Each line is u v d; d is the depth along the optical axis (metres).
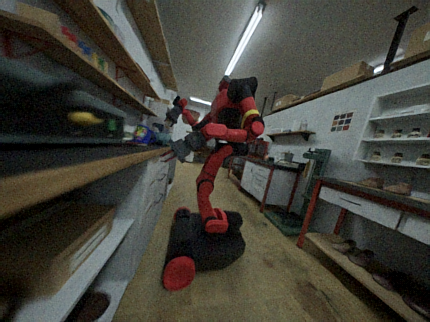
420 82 0.939
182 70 2.645
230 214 0.959
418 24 1.151
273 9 1.251
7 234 0.269
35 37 0.454
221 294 0.673
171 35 1.803
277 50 1.713
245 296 0.685
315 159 1.378
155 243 0.912
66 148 0.243
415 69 0.971
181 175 2.828
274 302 0.683
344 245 1.034
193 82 3.076
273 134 2.292
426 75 0.919
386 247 0.964
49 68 0.592
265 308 0.649
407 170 0.930
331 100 1.546
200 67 2.422
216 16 1.422
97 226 0.358
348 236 1.186
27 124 0.171
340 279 0.909
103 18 0.613
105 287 0.534
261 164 1.925
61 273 0.267
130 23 1.127
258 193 1.868
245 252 0.989
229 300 0.653
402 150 0.963
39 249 0.252
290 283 0.807
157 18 1.115
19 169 0.121
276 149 2.378
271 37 1.545
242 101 0.576
